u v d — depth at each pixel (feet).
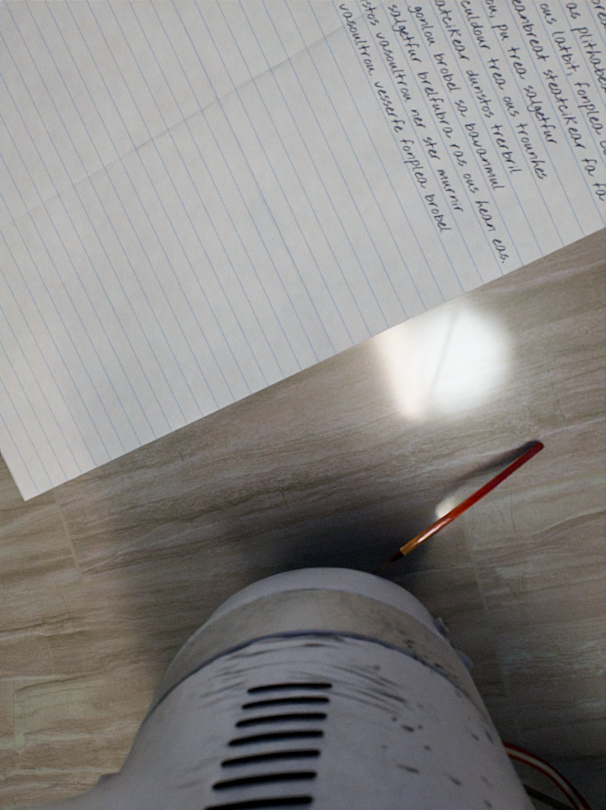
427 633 0.416
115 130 0.764
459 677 0.385
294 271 0.748
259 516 0.794
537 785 0.775
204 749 0.276
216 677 0.339
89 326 0.801
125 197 0.772
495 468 0.737
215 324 0.772
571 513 0.728
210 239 0.760
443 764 0.255
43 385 0.822
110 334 0.797
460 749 0.277
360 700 0.293
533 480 0.731
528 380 0.719
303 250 0.743
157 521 0.819
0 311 0.819
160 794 0.254
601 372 0.704
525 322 0.711
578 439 0.717
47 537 0.849
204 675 0.350
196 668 0.371
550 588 0.743
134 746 0.345
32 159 0.786
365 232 0.728
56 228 0.792
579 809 0.699
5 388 0.831
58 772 0.892
